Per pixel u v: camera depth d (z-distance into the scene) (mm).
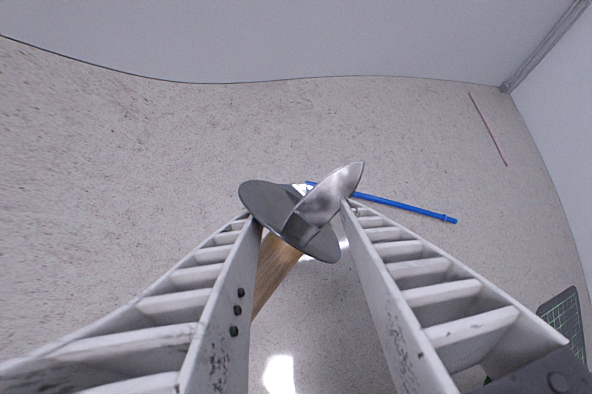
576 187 429
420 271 65
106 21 184
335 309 265
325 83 289
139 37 191
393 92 330
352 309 272
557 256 441
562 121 399
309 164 270
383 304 59
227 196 232
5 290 167
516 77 424
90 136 191
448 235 332
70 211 181
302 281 255
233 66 225
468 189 358
